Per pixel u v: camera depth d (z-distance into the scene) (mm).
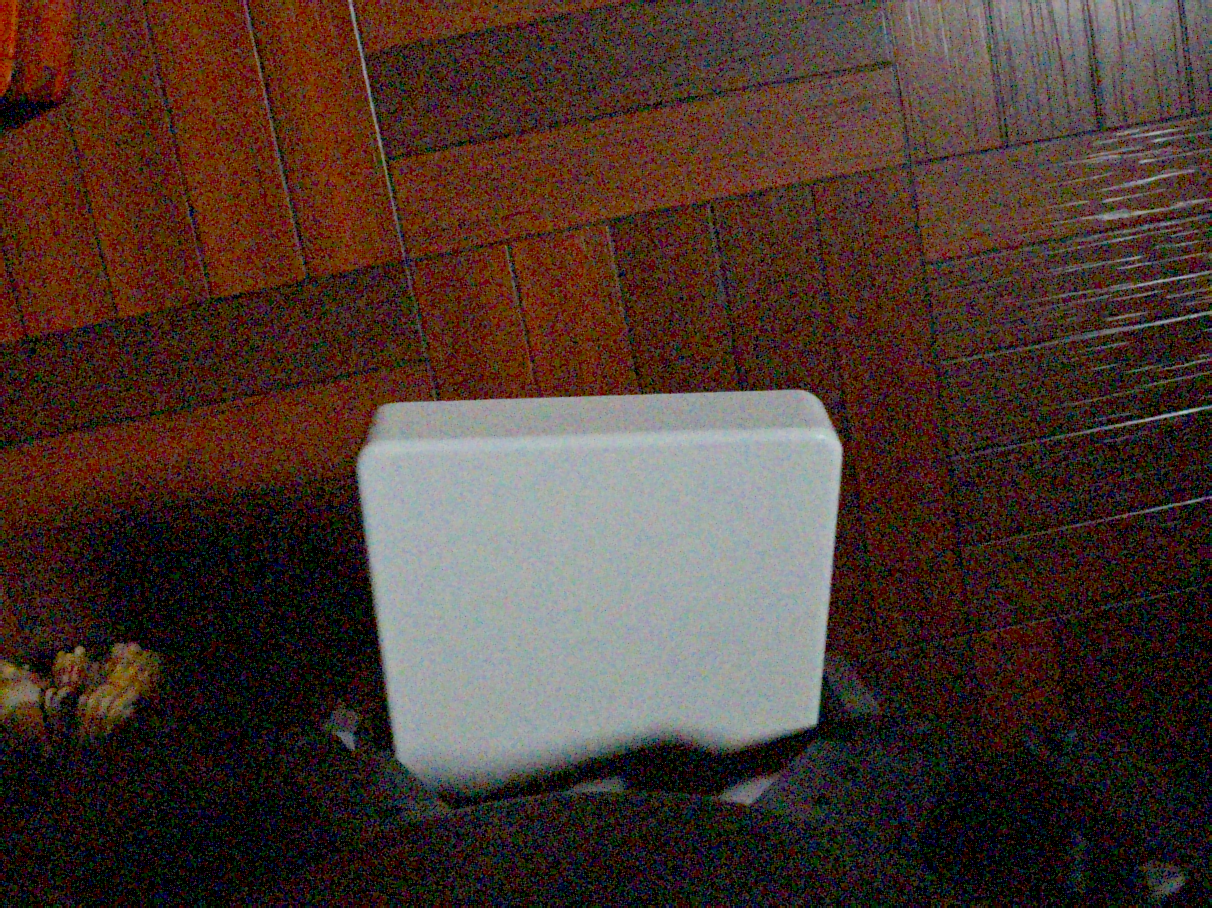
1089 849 129
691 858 63
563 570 150
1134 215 284
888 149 280
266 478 293
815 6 272
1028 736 149
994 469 297
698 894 59
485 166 278
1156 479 299
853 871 66
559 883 60
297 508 294
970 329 289
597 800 71
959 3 273
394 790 126
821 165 280
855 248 284
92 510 293
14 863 118
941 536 300
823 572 152
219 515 294
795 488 146
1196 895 107
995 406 293
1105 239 285
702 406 149
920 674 308
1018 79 277
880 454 295
